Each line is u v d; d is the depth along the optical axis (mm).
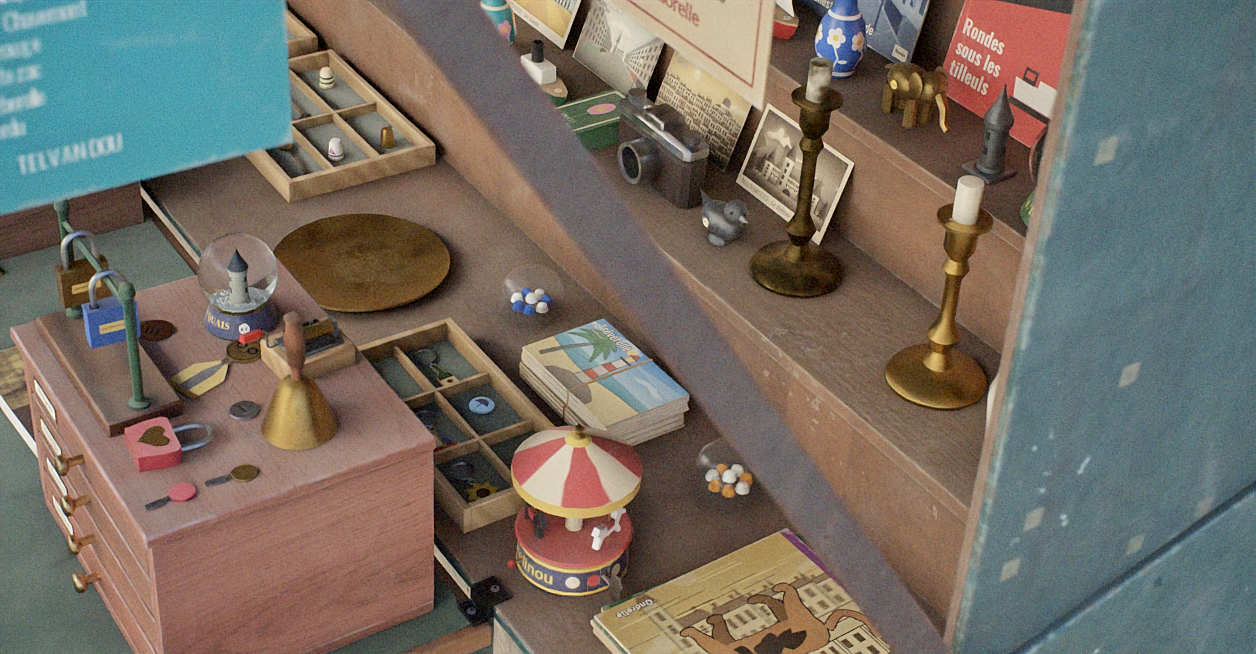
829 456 1682
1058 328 932
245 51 842
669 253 1819
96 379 1503
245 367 1551
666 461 1758
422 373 1844
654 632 1537
